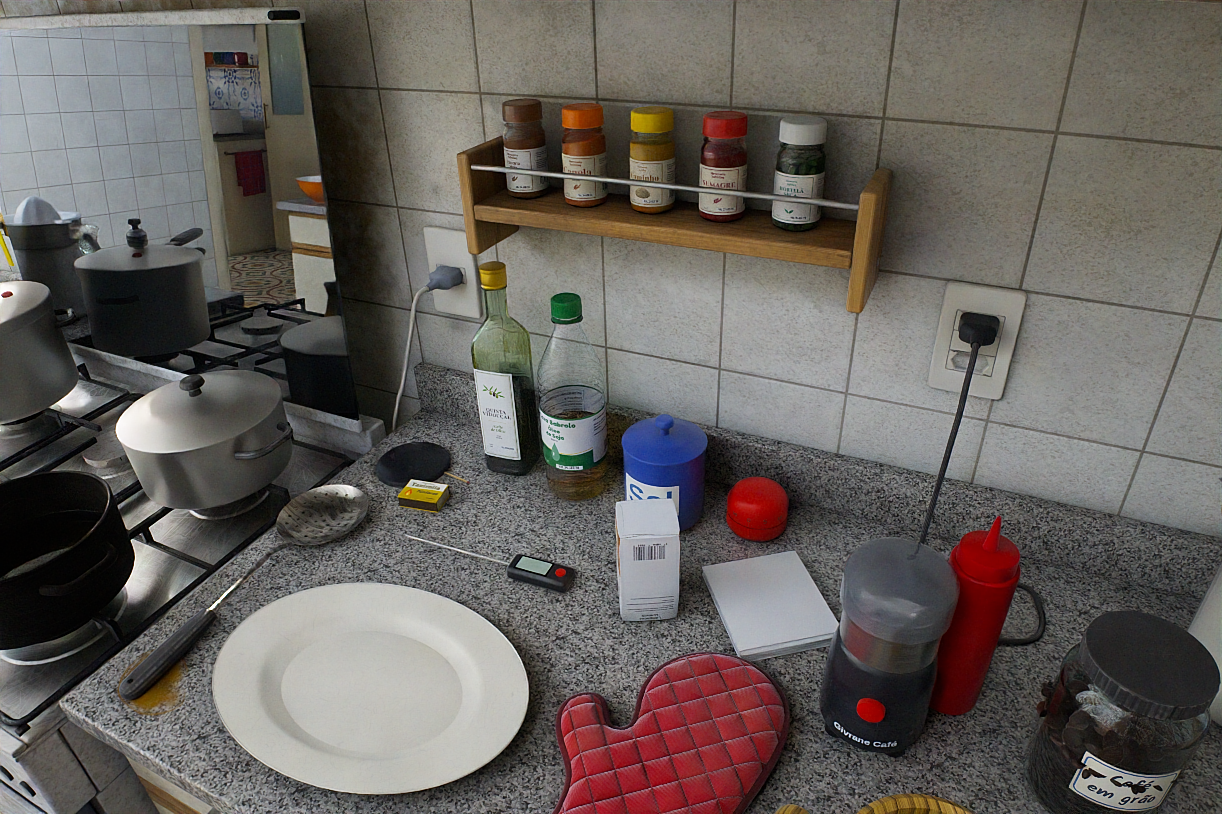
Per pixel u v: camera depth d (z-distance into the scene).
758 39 0.749
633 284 0.942
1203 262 0.675
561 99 0.866
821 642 0.769
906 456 0.896
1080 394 0.778
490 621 0.813
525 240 0.978
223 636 0.801
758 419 0.958
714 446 0.978
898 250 0.789
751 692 0.695
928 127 0.722
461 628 0.779
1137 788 0.546
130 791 0.849
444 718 0.705
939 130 0.719
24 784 0.757
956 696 0.682
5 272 1.548
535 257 0.983
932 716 0.697
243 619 0.821
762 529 0.887
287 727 0.691
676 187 0.762
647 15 0.782
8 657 0.825
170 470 0.933
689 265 0.898
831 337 0.866
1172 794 0.620
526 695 0.703
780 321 0.883
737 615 0.792
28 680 0.801
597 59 0.826
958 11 0.666
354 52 0.951
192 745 0.690
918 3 0.677
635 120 0.778
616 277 0.947
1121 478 0.800
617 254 0.931
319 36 0.961
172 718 0.715
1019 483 0.852
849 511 0.939
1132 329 0.728
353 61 0.958
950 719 0.694
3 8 1.189
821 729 0.691
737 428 0.977
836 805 0.629
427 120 0.954
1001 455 0.845
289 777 0.663
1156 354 0.729
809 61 0.739
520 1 0.831
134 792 0.854
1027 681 0.725
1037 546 0.854
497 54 0.872
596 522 0.944
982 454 0.854
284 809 0.637
